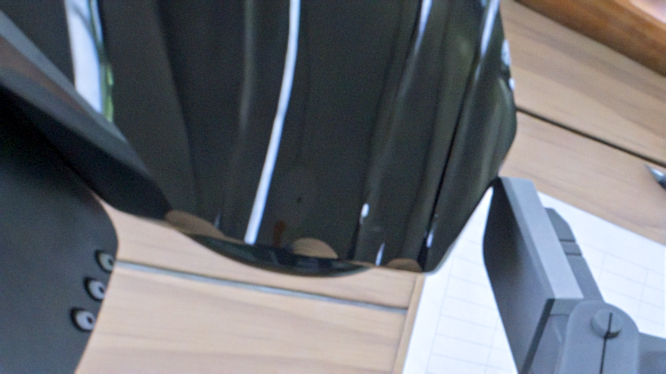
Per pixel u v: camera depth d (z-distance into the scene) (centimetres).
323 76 6.1
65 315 7.1
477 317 35.5
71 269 7.4
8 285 6.6
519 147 36.1
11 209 6.9
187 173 5.7
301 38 5.9
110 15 5.4
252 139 5.9
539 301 8.5
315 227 6.5
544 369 8.9
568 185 38.3
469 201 7.8
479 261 35.2
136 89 5.5
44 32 5.4
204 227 6.9
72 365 7.1
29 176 7.4
